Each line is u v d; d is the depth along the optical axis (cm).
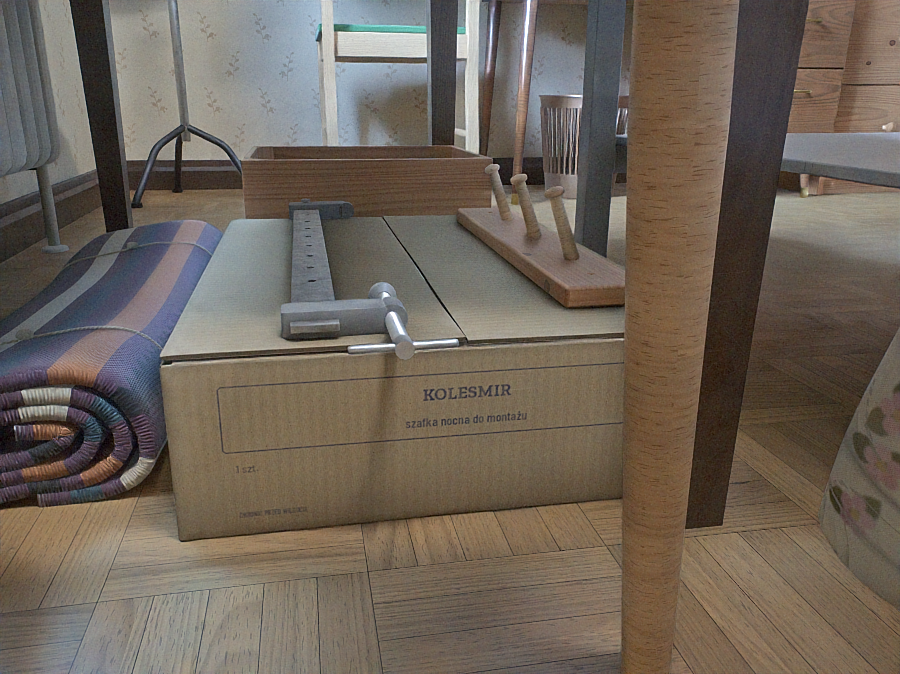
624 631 36.8
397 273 68.6
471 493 53.3
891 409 21.2
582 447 53.8
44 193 138.1
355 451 50.6
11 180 142.9
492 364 50.5
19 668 39.4
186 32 221.0
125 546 49.8
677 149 26.9
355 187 107.3
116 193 130.3
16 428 52.6
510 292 62.0
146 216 182.0
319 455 50.2
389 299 51.4
